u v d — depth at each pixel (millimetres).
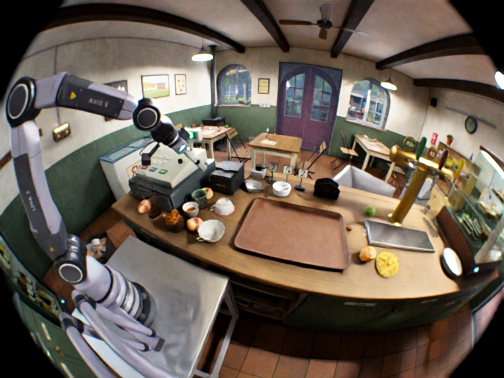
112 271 295
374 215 746
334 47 2050
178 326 364
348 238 624
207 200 821
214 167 1004
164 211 728
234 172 857
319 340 824
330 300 501
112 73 1324
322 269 508
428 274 381
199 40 2288
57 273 119
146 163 317
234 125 4399
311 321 734
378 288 408
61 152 970
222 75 3887
